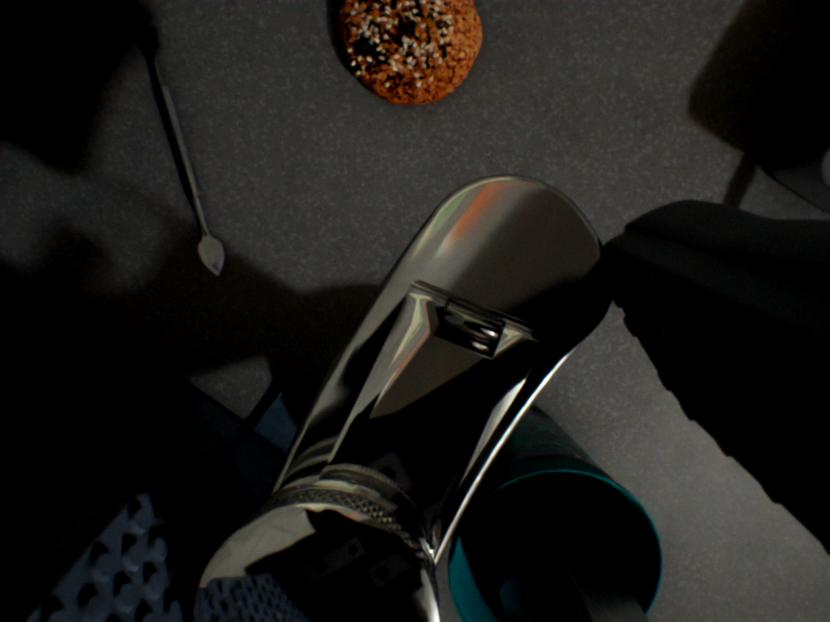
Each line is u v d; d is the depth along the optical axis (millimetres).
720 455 358
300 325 340
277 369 344
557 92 322
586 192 331
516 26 317
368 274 336
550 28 317
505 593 238
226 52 316
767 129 328
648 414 353
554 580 216
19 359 340
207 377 344
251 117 321
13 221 328
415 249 65
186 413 313
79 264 332
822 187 298
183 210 329
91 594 62
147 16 312
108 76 317
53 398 344
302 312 339
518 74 320
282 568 53
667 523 365
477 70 320
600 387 350
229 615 53
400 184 329
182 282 335
